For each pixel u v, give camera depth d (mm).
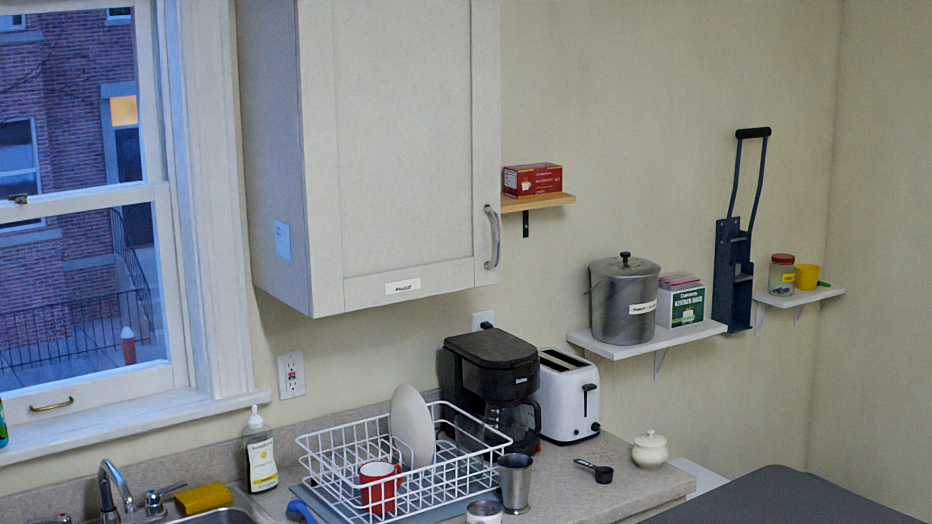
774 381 3716
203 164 2278
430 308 2769
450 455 2685
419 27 2175
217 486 2443
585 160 2946
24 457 2167
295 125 2095
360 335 2662
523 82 2750
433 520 2373
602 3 2832
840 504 2174
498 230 2379
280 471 2587
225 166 2311
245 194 2373
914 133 3309
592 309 3017
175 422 2369
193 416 2393
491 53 2290
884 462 3670
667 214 3190
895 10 3262
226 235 2355
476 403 2750
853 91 3455
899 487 3640
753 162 3355
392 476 2286
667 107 3075
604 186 3013
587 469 2644
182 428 2431
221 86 2253
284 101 2115
